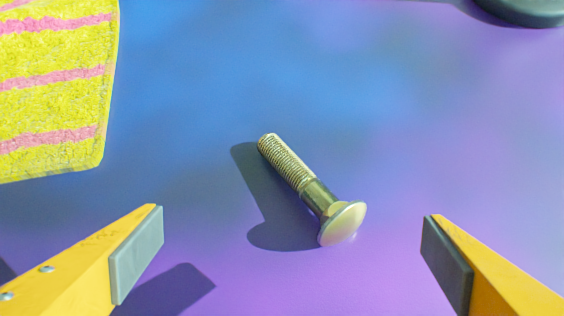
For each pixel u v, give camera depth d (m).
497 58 0.218
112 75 0.218
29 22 0.225
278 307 0.162
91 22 0.233
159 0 0.247
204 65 0.222
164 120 0.206
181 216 0.181
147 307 0.163
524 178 0.185
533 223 0.174
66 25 0.231
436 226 0.112
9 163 0.192
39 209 0.184
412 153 0.192
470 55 0.220
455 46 0.223
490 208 0.178
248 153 0.195
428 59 0.219
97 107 0.205
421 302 0.161
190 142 0.199
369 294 0.163
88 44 0.226
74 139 0.197
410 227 0.175
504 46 0.222
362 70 0.217
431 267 0.111
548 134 0.195
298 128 0.201
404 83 0.212
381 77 0.214
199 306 0.163
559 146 0.192
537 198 0.180
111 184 0.189
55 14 0.230
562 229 0.173
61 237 0.178
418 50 0.222
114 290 0.093
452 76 0.213
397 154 0.192
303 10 0.239
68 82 0.214
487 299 0.083
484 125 0.199
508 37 0.225
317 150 0.195
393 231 0.175
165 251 0.174
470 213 0.178
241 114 0.206
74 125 0.201
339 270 0.168
